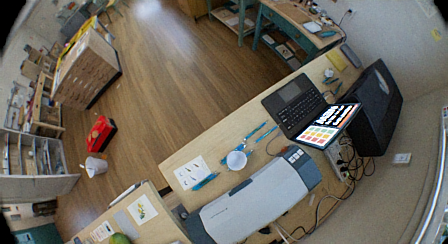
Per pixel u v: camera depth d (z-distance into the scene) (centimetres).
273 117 59.7
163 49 158.4
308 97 60.9
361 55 74.4
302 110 60.0
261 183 45.1
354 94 43.6
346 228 37.1
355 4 45.5
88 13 174.0
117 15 189.9
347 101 48.4
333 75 64.0
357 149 55.1
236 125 60.6
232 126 60.6
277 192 41.7
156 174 133.7
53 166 112.5
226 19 140.6
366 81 43.4
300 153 45.7
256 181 46.3
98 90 135.5
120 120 144.3
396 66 45.6
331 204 53.3
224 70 149.8
